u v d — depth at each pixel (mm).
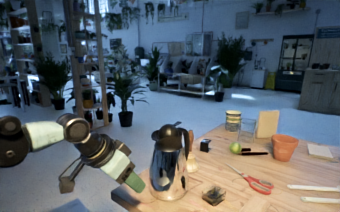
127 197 658
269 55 7073
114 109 4577
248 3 7106
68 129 346
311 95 4340
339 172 800
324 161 881
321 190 690
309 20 6206
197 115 4152
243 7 7231
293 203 634
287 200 647
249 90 6937
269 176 772
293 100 5492
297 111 4458
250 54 7291
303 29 6343
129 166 428
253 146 1019
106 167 402
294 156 922
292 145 831
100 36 3151
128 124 3472
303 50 6427
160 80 7095
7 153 274
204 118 3963
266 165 848
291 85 6467
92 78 10083
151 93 6386
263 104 5055
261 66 7305
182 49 9096
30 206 1687
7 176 2094
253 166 840
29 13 4185
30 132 312
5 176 2094
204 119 3904
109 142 407
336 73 4013
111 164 402
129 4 10414
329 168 828
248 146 1019
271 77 6934
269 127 1106
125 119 3416
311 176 773
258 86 7122
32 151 326
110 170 396
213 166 839
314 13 6099
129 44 11048
